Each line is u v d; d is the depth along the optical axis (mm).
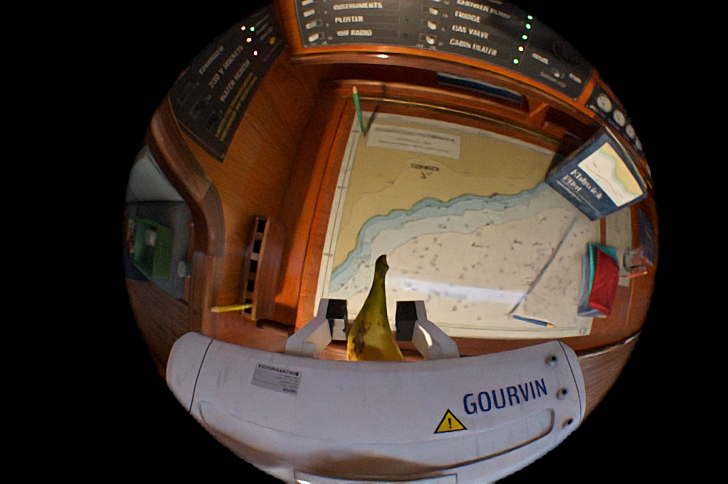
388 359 124
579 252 448
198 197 221
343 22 255
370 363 94
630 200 288
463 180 473
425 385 85
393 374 89
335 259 452
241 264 355
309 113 495
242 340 361
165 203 912
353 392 81
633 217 460
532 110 478
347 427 67
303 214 466
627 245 447
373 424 69
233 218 317
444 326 432
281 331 407
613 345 380
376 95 507
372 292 144
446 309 436
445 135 489
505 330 427
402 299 440
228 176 284
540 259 447
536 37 198
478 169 477
